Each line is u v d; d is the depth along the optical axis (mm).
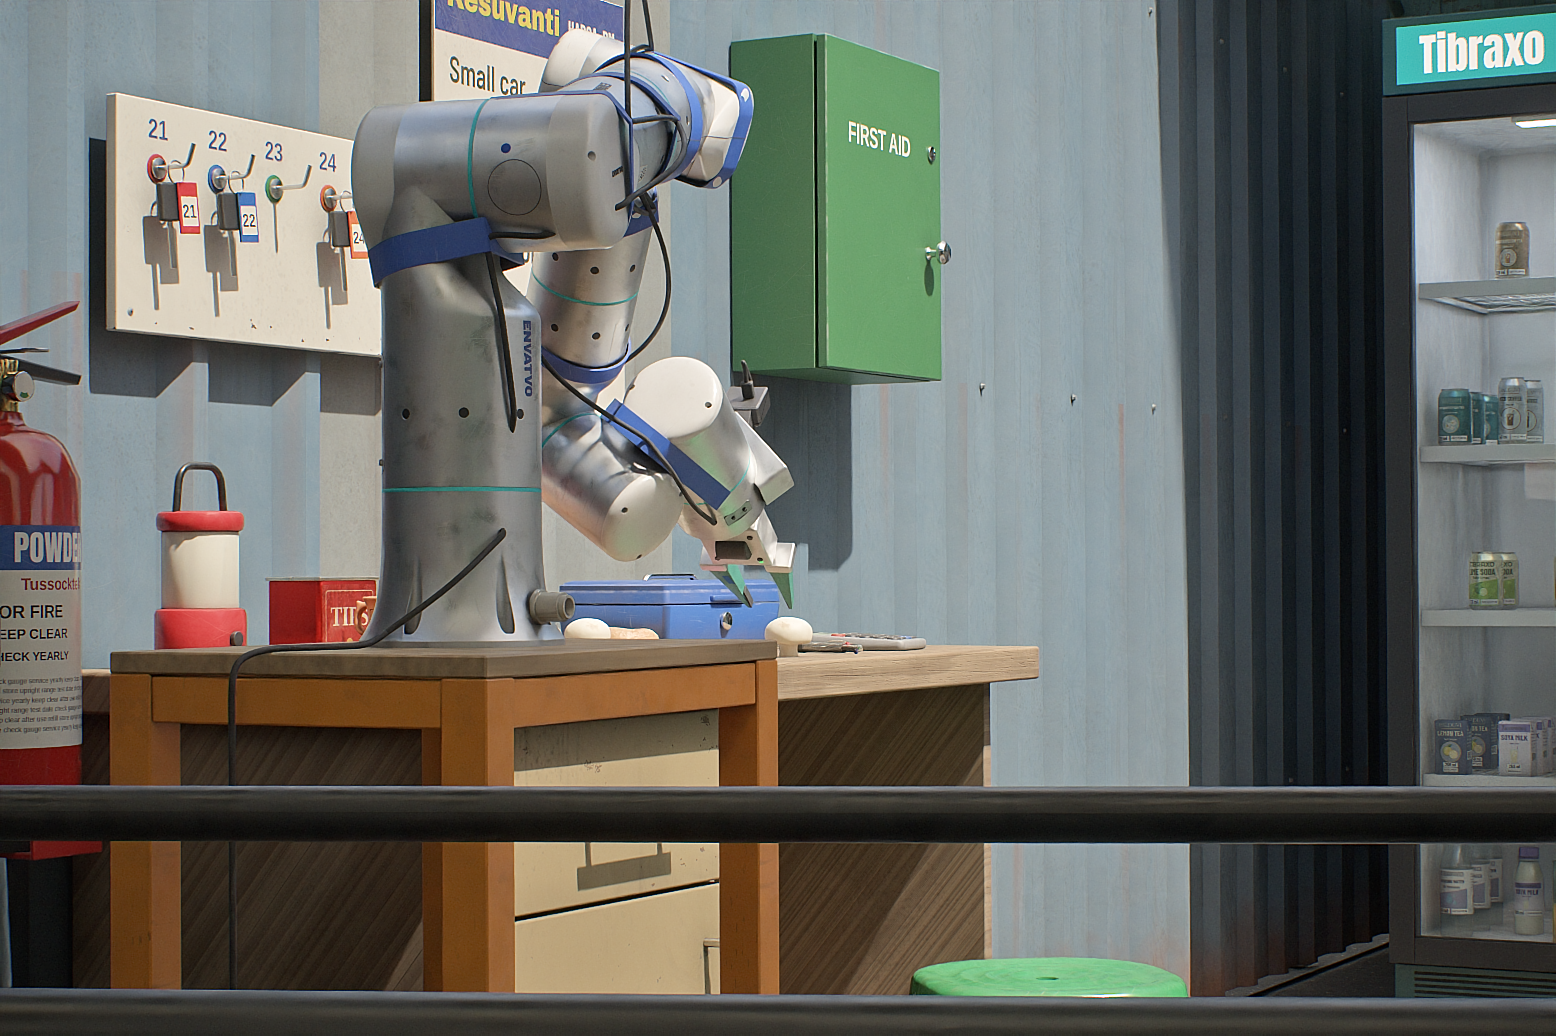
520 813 978
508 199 2215
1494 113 5516
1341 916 6380
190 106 3070
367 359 3374
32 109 2891
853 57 4066
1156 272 5525
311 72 3247
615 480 2764
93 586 2964
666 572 3905
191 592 2834
